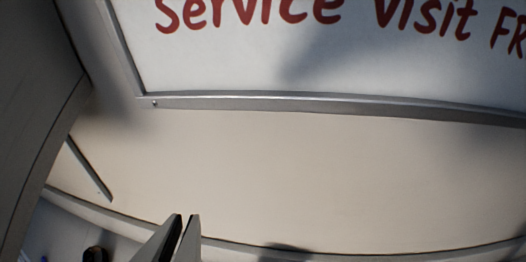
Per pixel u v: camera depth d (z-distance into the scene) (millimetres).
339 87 185
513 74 123
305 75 185
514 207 238
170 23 179
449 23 127
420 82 162
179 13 172
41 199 697
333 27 156
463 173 224
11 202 148
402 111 176
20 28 150
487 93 145
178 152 305
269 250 427
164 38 188
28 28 160
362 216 315
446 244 335
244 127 253
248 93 203
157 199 410
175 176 344
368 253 387
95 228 606
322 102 190
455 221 287
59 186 567
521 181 202
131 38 193
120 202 473
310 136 242
